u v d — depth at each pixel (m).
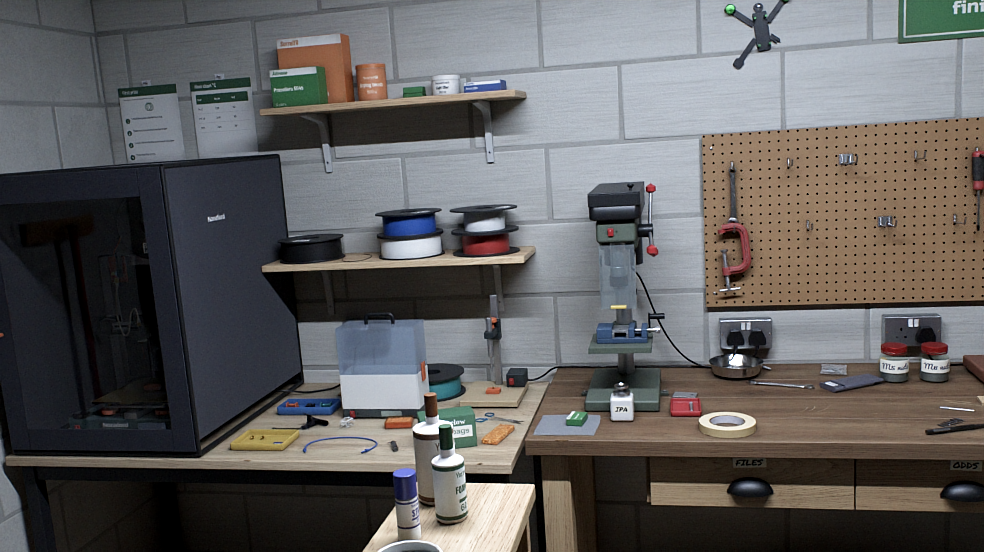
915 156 2.350
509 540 0.915
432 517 0.983
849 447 1.913
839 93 2.386
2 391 2.310
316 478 2.204
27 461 2.333
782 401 2.213
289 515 2.984
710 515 2.681
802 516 2.622
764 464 1.998
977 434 1.906
